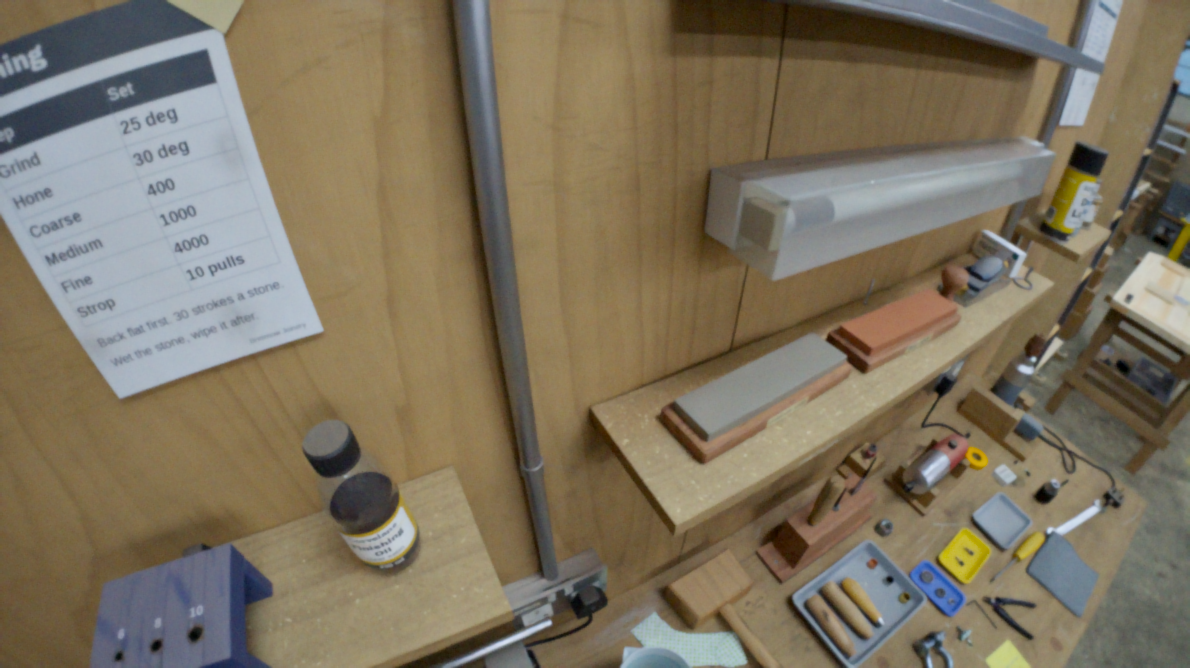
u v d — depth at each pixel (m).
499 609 0.316
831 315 0.582
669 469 0.403
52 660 0.307
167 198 0.204
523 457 0.432
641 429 0.440
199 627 0.230
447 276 0.318
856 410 0.450
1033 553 0.788
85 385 0.226
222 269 0.239
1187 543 1.465
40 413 0.216
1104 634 1.268
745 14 0.303
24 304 0.185
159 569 0.257
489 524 0.501
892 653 0.683
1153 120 1.190
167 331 0.238
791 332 0.554
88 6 0.140
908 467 0.932
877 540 0.864
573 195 0.328
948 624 0.707
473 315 0.345
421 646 0.292
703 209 0.391
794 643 0.720
